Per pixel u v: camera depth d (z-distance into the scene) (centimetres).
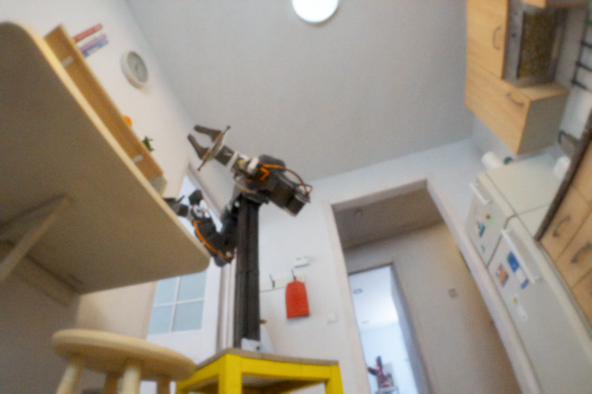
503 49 128.8
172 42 181.8
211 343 190.9
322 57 199.7
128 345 42.4
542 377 109.0
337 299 197.5
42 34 89.2
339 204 258.6
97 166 51.1
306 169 276.0
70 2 106.1
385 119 240.8
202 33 180.0
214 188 242.1
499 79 143.2
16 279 66.4
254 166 83.4
